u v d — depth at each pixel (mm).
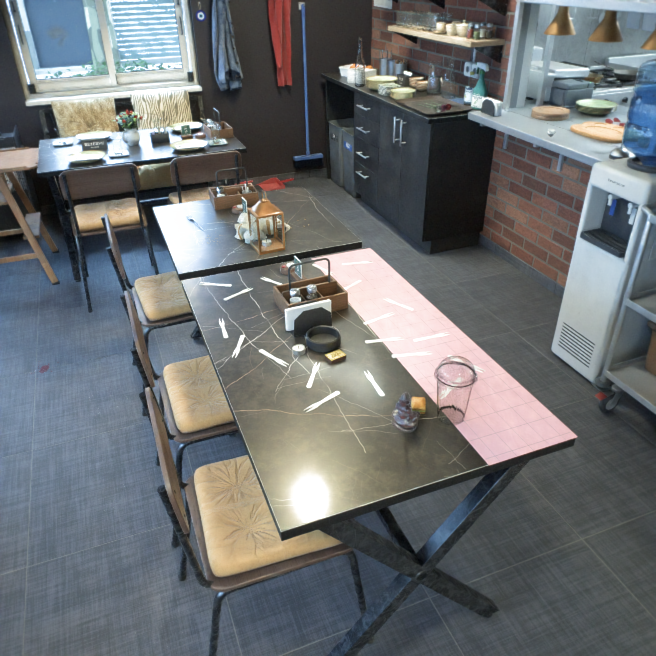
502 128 3321
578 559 1996
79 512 2202
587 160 2791
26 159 3551
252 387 1621
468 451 1399
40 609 1875
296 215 2690
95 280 3793
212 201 2796
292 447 1421
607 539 2062
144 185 4256
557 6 3392
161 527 2137
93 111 4391
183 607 1873
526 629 1793
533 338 3140
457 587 1658
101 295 3622
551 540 2062
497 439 1431
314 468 1361
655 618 1816
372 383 1624
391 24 4692
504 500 2216
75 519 2175
